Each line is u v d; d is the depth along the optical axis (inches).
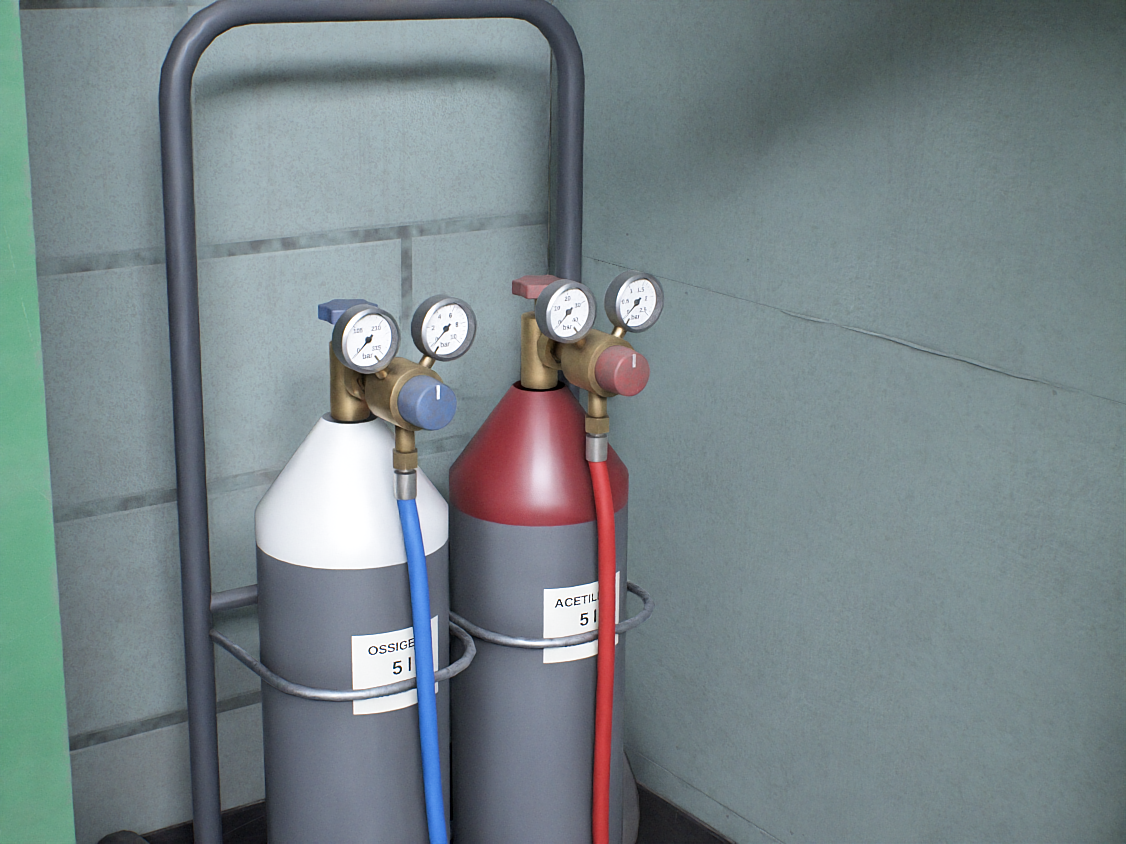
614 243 60.38
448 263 61.30
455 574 53.66
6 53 32.87
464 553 52.89
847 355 51.77
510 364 63.86
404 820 50.55
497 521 51.72
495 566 52.15
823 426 53.07
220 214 55.89
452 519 53.41
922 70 47.76
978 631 49.08
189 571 51.47
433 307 46.22
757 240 54.32
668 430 59.40
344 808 49.90
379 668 48.88
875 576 52.17
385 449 49.01
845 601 53.41
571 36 54.75
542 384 52.55
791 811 56.99
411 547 47.49
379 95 58.20
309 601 48.33
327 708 49.10
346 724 49.18
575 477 51.72
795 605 55.34
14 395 34.51
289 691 48.52
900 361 50.03
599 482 50.94
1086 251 44.17
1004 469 47.43
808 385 53.35
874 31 49.00
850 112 50.23
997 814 49.49
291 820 50.66
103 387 54.96
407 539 47.49
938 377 48.92
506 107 61.19
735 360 55.99
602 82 59.60
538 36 61.27
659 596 61.21
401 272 60.28
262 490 59.12
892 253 49.70
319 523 47.91
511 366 63.91
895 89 48.68
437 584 49.76
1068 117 44.02
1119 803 45.84
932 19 47.20
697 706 60.33
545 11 53.96
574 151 55.84
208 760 53.18
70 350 54.05
